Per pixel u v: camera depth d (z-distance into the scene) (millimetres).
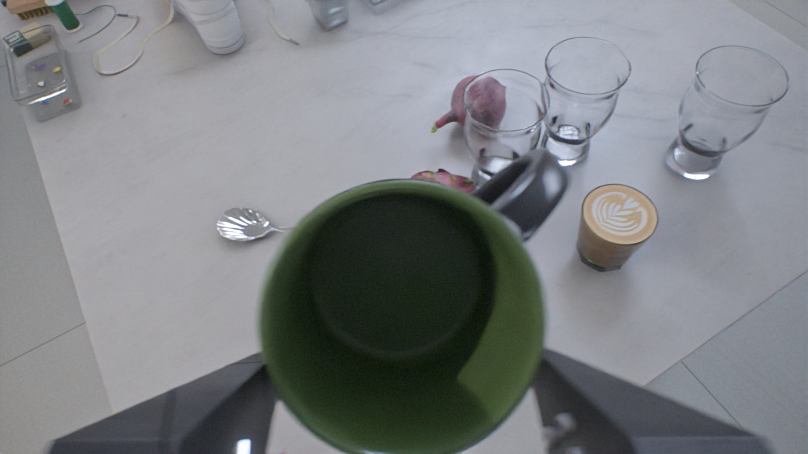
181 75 850
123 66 870
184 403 132
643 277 622
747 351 1324
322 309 259
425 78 812
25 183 1754
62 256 1598
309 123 780
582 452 138
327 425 181
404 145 747
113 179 749
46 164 772
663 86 773
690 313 596
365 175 724
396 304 260
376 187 172
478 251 257
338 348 254
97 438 110
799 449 1204
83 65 878
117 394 591
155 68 863
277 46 871
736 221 652
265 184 727
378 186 172
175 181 740
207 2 791
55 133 802
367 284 259
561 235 657
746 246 634
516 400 178
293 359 194
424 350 262
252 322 624
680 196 675
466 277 261
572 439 148
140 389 592
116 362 610
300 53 859
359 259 258
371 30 877
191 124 794
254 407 163
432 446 181
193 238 690
